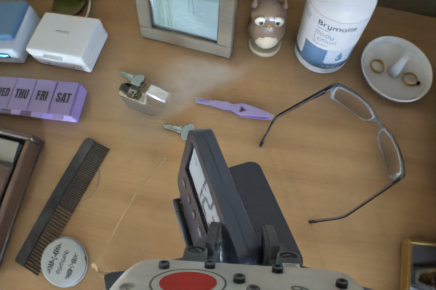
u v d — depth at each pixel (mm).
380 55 429
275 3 368
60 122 422
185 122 415
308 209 376
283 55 439
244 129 409
